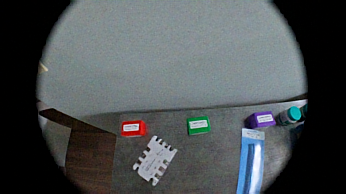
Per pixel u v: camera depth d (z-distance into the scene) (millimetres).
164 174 310
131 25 161
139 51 204
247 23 160
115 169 325
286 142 309
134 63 230
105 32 167
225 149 326
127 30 168
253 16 149
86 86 294
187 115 386
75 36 167
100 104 397
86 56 206
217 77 279
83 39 174
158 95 351
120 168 325
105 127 700
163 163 307
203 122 331
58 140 1088
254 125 326
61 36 162
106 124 636
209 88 324
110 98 359
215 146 333
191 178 300
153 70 250
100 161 1107
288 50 200
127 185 302
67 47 183
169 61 228
